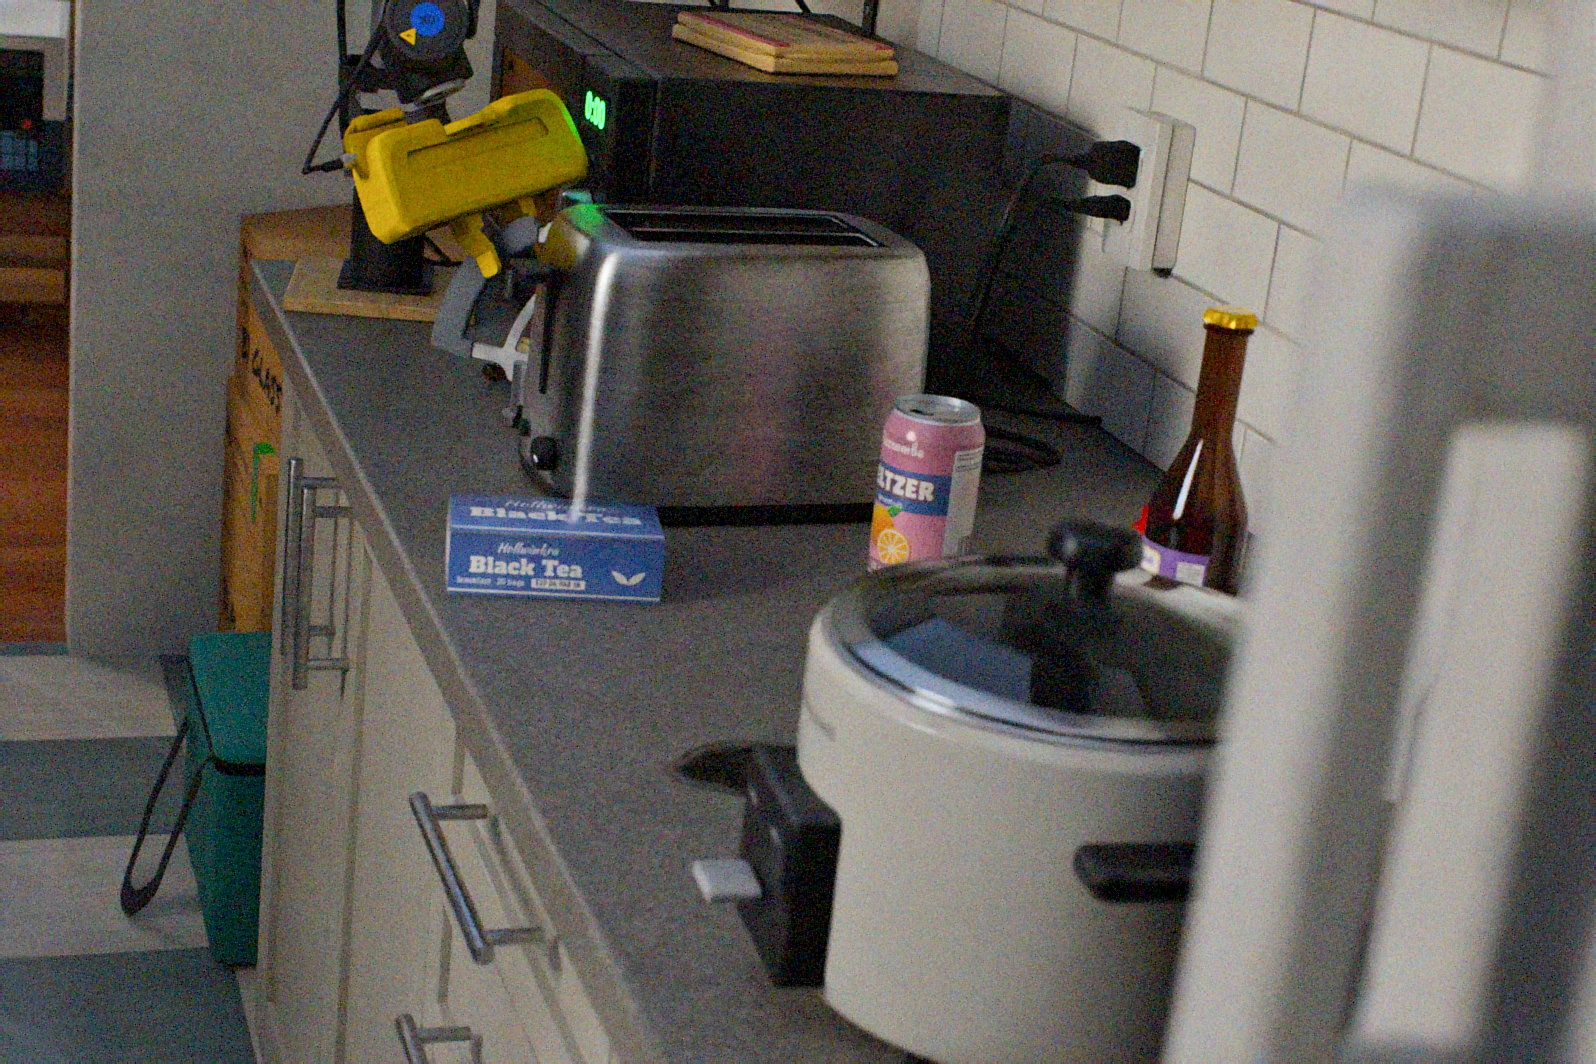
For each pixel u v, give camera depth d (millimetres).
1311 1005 375
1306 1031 377
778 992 1143
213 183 3613
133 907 3021
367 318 2190
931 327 2074
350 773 2043
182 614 3808
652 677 1482
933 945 1053
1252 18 1866
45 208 4749
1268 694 371
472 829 1618
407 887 1852
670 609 1593
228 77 3571
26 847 3184
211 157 3600
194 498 3755
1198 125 1944
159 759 3469
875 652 1072
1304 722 363
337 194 3673
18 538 4223
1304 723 363
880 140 2006
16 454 4635
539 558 1577
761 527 1765
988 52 2321
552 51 2114
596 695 1448
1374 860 372
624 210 1789
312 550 2003
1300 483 362
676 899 1218
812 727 1100
